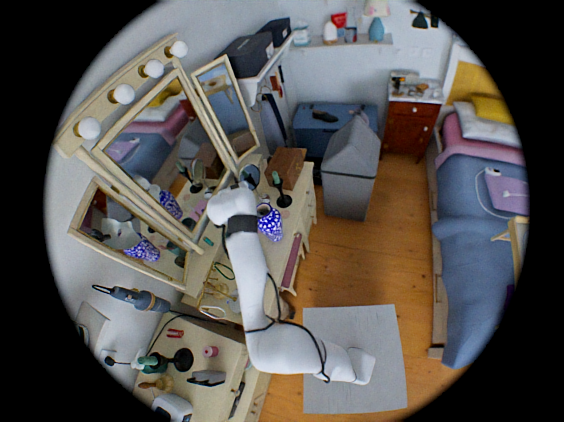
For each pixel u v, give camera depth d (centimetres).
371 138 141.4
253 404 102.7
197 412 66.1
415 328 135.1
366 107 201.7
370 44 141.9
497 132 138.9
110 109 52.7
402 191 197.1
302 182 127.7
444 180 143.6
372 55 170.7
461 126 154.8
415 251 164.4
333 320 98.7
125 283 73.7
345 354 52.5
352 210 176.6
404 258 163.3
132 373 75.8
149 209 72.1
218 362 75.8
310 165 134.2
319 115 199.7
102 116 51.0
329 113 206.8
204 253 103.6
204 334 82.7
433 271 153.0
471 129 146.2
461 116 157.6
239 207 43.1
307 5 151.0
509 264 94.2
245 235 42.3
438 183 151.7
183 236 89.7
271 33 112.9
